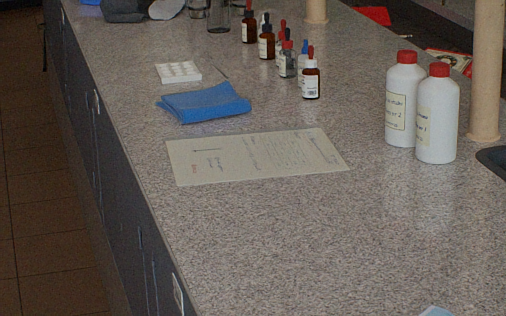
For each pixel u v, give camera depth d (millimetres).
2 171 3922
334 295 1229
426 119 1602
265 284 1261
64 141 4087
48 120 4501
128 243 2093
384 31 2471
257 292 1242
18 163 4001
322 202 1496
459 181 1559
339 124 1822
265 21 2214
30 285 3020
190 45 2378
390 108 1688
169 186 1567
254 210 1475
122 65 2231
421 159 1637
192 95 1937
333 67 2173
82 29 2574
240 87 2048
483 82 1686
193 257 1336
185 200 1515
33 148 4162
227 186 1562
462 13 2659
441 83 1583
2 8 6783
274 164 1642
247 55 2279
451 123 1601
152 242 1514
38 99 4807
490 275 1262
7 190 3736
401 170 1608
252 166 1636
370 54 2269
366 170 1611
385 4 3149
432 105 1587
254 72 2148
